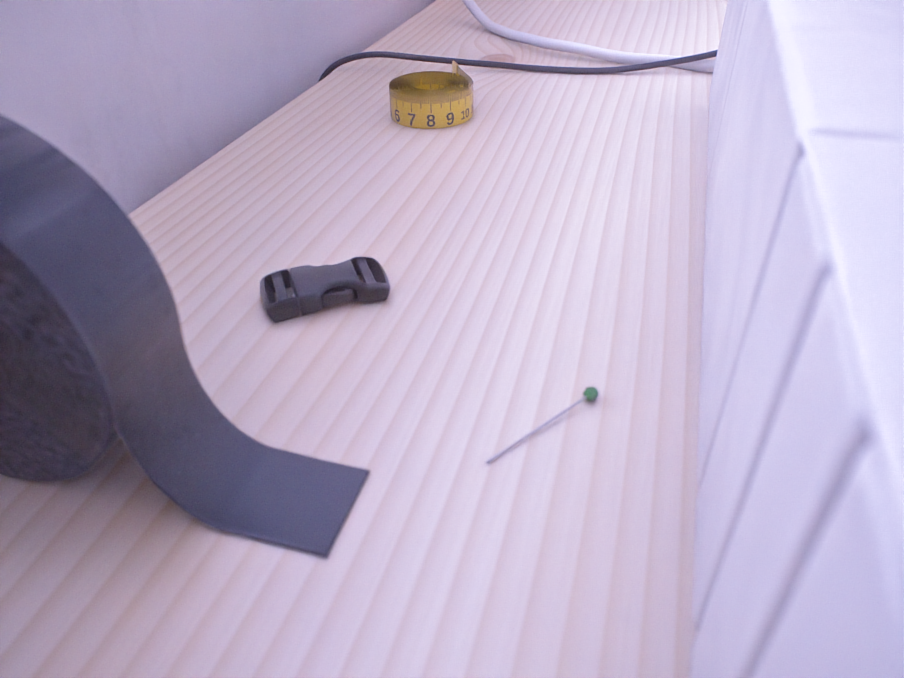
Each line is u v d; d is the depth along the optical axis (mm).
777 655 70
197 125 374
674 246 249
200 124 376
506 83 403
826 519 66
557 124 348
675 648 130
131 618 138
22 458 161
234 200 288
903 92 114
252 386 193
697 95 378
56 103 285
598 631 133
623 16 524
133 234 142
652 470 165
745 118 177
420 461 170
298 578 144
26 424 152
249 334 213
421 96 340
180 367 159
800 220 93
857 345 62
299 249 254
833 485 64
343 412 184
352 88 402
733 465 112
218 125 391
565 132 339
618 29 494
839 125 103
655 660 129
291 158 322
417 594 141
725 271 165
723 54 300
